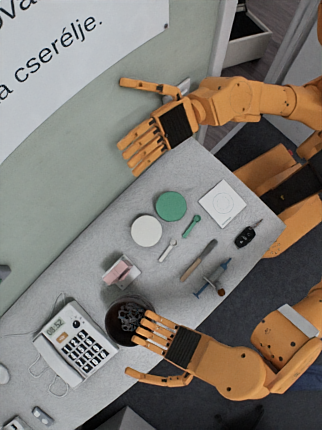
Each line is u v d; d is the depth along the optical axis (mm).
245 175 1280
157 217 731
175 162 767
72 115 342
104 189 637
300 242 1561
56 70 254
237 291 1509
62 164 414
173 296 680
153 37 334
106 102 381
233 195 729
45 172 391
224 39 461
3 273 464
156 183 754
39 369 635
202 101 434
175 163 766
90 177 531
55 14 193
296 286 1498
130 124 493
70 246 719
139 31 299
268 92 492
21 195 380
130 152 413
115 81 356
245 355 317
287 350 292
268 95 494
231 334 1449
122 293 686
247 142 1731
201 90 444
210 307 670
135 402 1361
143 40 320
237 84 430
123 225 729
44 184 413
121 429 1082
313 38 956
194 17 356
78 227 685
